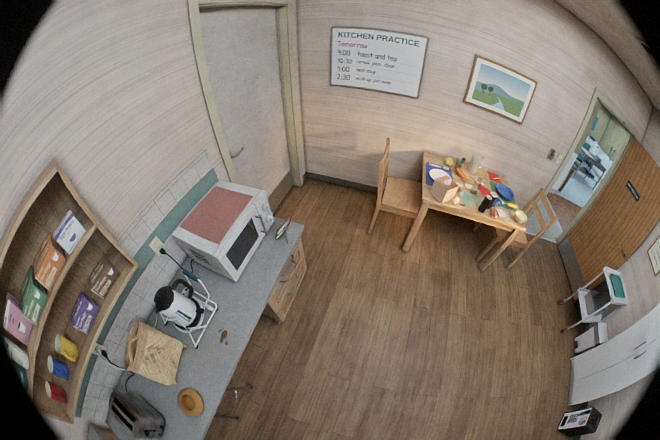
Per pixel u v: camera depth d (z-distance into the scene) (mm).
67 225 295
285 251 1211
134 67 486
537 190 1781
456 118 1688
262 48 1334
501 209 1505
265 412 1114
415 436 978
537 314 1526
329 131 2252
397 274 1947
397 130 1999
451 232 2288
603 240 1190
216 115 1085
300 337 1550
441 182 1484
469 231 2300
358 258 2061
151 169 781
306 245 2148
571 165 2386
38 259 188
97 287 428
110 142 522
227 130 1350
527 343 1345
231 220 1002
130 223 718
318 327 1612
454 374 1295
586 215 1548
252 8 1011
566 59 755
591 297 1079
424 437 960
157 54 560
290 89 1805
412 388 1260
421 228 2321
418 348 1480
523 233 1698
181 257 1098
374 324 1634
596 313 978
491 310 1642
